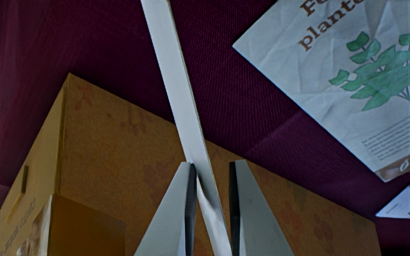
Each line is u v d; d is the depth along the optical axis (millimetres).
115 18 244
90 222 251
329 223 388
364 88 276
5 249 371
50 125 284
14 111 320
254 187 111
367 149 325
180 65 90
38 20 262
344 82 273
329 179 373
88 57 269
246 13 238
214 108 304
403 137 311
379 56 255
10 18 426
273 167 362
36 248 254
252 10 237
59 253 234
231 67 271
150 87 289
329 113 296
